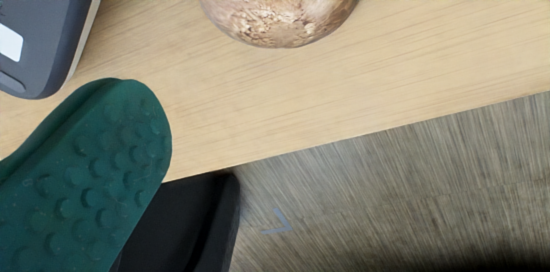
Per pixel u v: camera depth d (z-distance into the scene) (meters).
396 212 1.364
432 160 1.197
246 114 0.196
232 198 1.318
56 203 0.059
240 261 1.712
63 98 0.209
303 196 1.390
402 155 1.204
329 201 1.384
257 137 0.204
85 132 0.065
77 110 0.068
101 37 0.181
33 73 0.168
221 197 1.288
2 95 0.215
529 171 1.165
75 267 0.060
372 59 0.167
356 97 0.180
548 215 1.261
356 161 1.249
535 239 1.338
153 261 1.074
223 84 0.187
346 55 0.167
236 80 0.184
